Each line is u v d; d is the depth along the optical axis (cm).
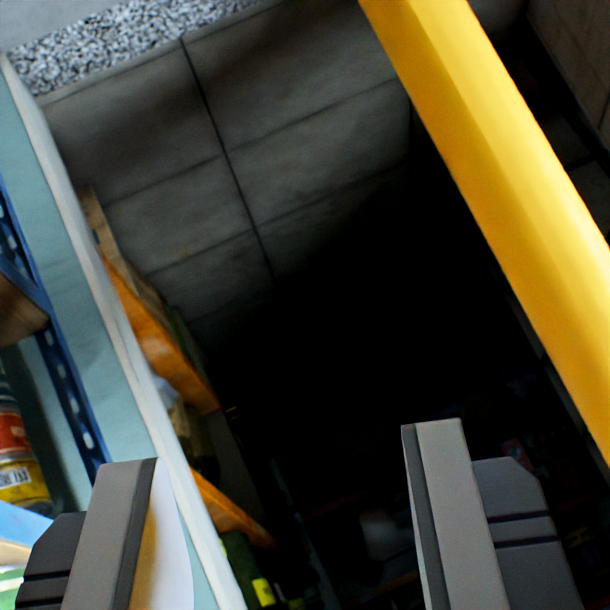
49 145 166.5
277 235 264.4
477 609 9.6
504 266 87.1
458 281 359.4
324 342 358.1
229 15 177.2
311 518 420.3
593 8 184.8
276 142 222.2
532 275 84.3
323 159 238.0
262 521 258.5
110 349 146.5
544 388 459.7
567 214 84.7
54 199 154.2
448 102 89.0
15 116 158.9
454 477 11.3
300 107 213.5
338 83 211.3
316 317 331.9
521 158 86.2
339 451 459.6
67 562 11.6
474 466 12.1
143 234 234.3
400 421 458.5
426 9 91.1
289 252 277.1
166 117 196.6
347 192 258.9
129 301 185.7
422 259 324.7
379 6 93.5
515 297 349.5
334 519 426.3
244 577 194.3
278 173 235.0
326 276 303.7
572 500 413.3
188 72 186.8
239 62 190.6
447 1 91.6
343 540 425.0
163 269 254.6
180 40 178.4
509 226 85.5
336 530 425.6
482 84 88.6
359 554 427.0
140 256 243.4
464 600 9.7
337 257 294.3
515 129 87.2
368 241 293.1
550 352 84.7
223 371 341.4
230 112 204.3
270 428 430.3
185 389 241.3
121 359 145.8
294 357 359.2
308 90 208.9
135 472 12.3
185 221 237.1
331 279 307.5
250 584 194.5
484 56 90.0
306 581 306.8
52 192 154.4
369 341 378.9
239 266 271.7
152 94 188.2
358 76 212.0
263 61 193.4
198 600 135.3
